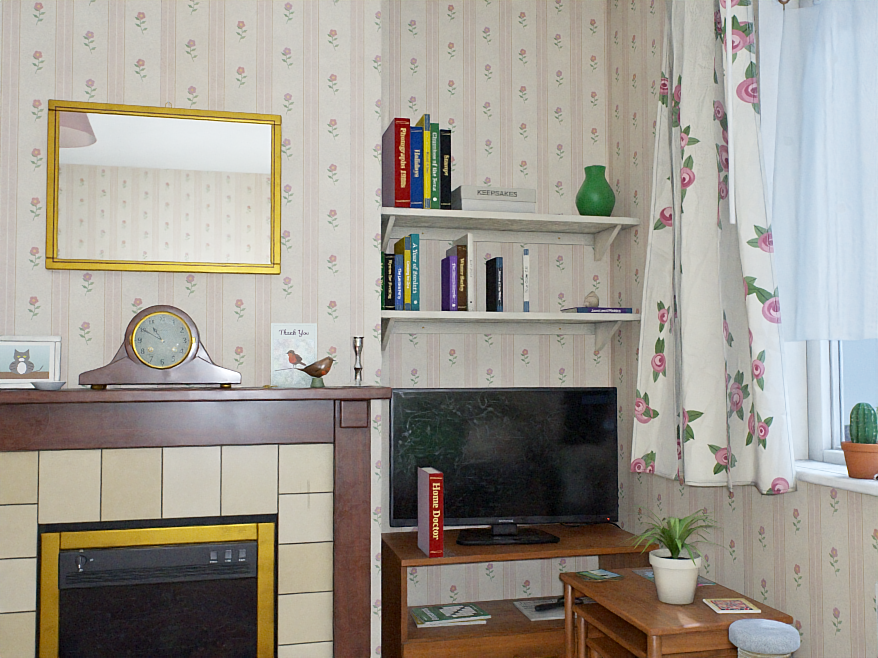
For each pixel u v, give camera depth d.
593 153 3.055
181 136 2.360
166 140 2.350
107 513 2.185
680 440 2.151
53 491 2.156
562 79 3.038
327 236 2.459
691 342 2.108
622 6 2.968
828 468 1.989
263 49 2.437
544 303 2.986
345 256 2.469
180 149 2.358
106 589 2.178
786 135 2.208
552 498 2.676
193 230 2.356
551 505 2.674
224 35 2.412
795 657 2.043
